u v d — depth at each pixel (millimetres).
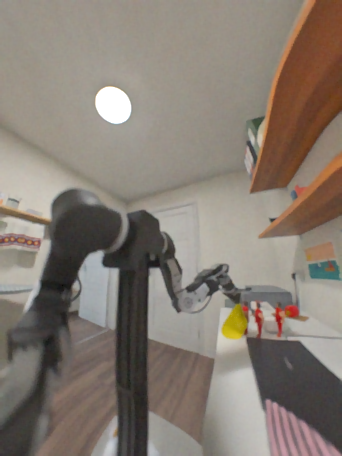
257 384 234
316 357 268
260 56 514
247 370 299
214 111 878
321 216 418
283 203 909
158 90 744
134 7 419
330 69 256
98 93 709
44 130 930
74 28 455
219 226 1521
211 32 458
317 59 243
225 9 424
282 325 441
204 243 1564
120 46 492
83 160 1380
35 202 1113
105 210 183
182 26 446
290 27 463
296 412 168
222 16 433
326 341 345
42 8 438
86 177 1686
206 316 1355
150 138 1152
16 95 639
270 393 199
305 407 174
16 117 754
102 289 2048
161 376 968
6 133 825
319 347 324
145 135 1119
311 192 279
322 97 296
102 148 1240
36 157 1101
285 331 458
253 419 173
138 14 427
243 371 298
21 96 644
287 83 275
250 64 542
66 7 430
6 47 510
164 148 1270
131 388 217
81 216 160
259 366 284
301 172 611
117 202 2240
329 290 475
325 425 160
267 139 486
